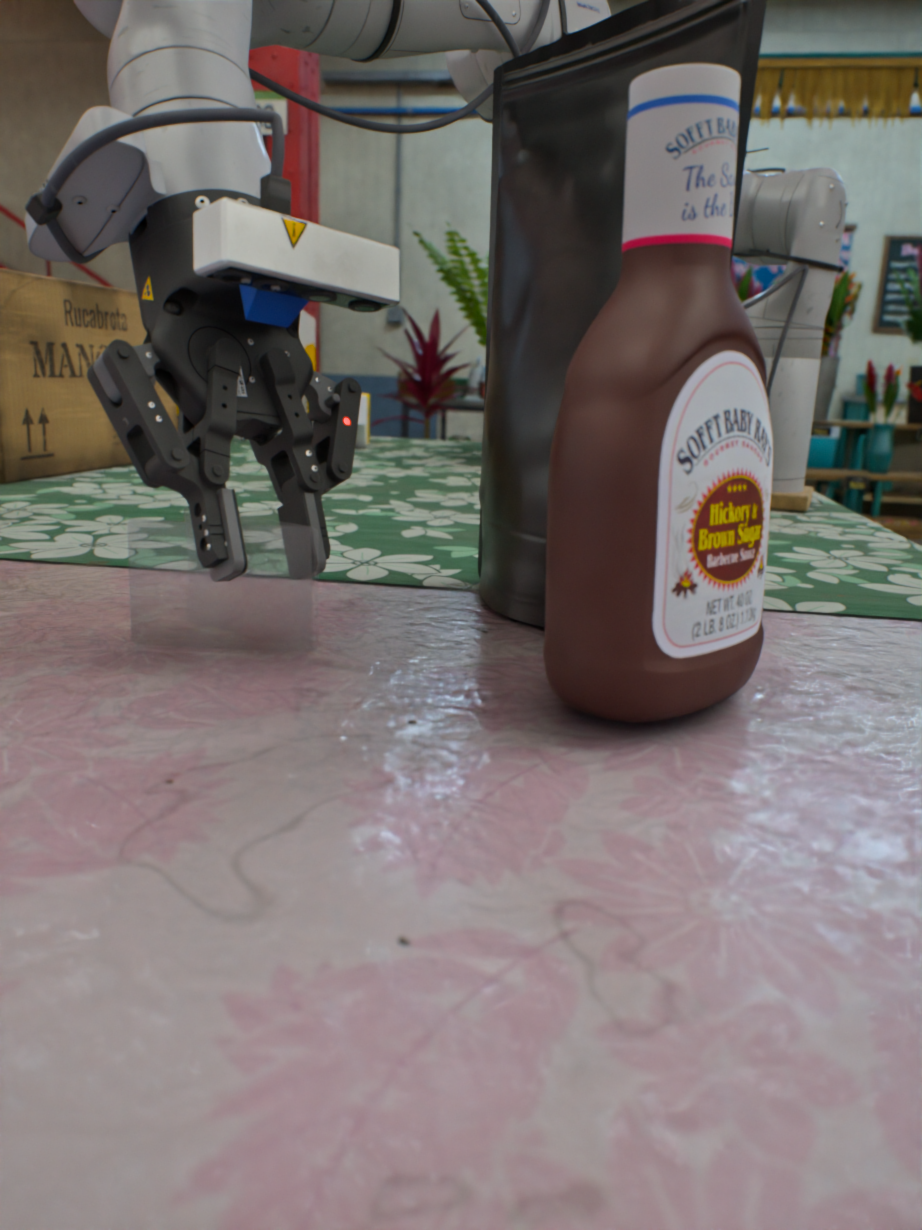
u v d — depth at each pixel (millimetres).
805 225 942
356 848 268
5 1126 166
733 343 352
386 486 1100
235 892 243
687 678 353
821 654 479
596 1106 176
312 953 219
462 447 1727
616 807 299
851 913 244
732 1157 165
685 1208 155
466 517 885
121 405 399
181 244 416
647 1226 151
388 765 325
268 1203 153
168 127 426
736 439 355
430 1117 172
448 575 627
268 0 521
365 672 425
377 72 6755
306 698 388
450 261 4365
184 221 417
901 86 3874
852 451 5138
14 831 270
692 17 423
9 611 505
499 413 531
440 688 407
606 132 475
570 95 499
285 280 385
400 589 590
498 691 406
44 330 1034
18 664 419
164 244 418
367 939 225
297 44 550
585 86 490
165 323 415
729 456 352
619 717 357
